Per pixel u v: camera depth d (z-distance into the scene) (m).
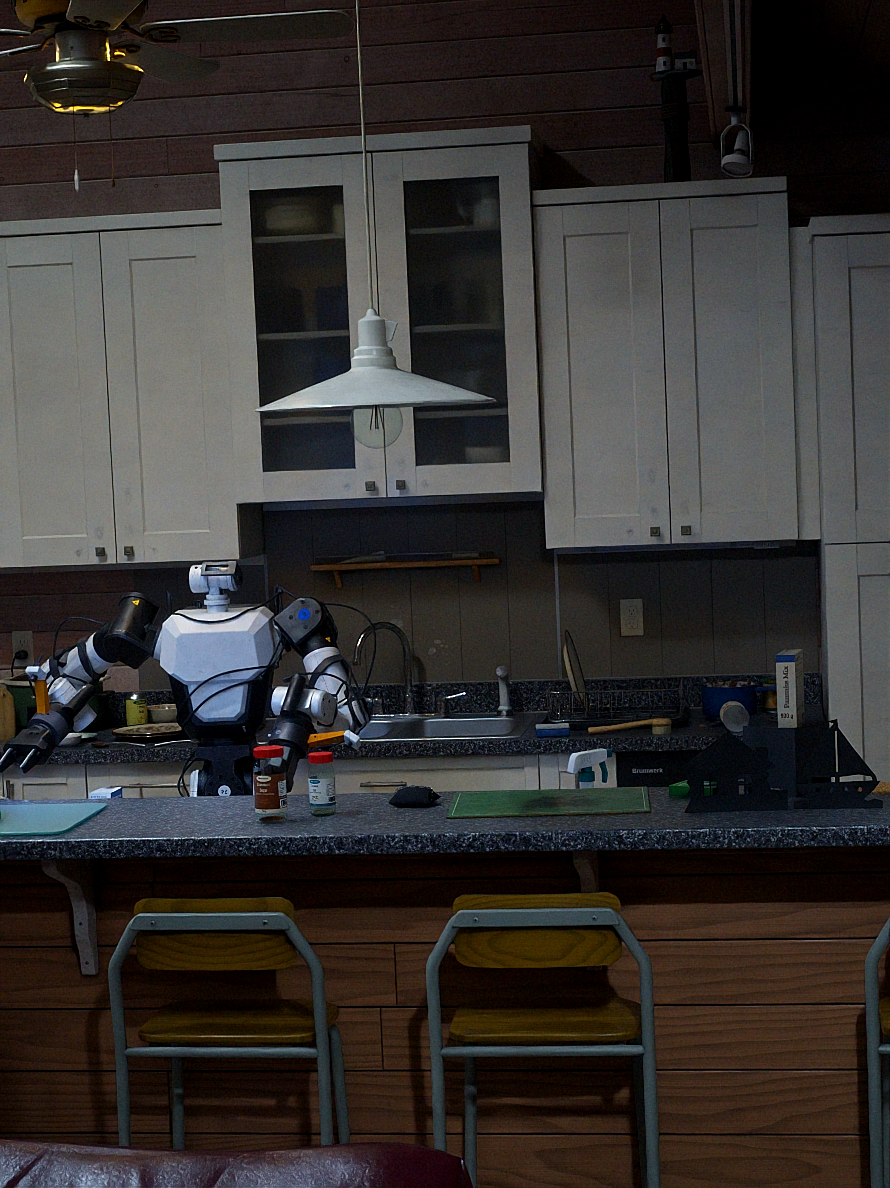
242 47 6.851
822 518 6.202
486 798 4.023
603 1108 4.000
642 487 6.433
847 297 6.048
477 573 6.818
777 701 6.228
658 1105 3.985
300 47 6.826
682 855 3.946
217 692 5.169
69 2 4.482
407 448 6.489
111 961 3.789
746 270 6.352
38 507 6.696
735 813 3.783
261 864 4.054
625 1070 3.991
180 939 3.773
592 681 6.826
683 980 3.962
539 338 6.442
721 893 3.941
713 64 5.141
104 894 4.100
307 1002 4.010
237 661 5.167
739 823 3.686
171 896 4.083
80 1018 4.125
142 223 6.568
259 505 6.904
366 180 3.851
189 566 6.981
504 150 6.385
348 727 5.053
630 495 6.446
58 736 5.075
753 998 3.947
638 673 6.818
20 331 6.663
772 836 3.641
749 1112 3.963
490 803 3.966
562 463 6.460
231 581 5.200
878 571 6.091
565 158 6.739
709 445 6.404
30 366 6.667
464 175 6.407
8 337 6.662
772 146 6.651
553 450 6.460
